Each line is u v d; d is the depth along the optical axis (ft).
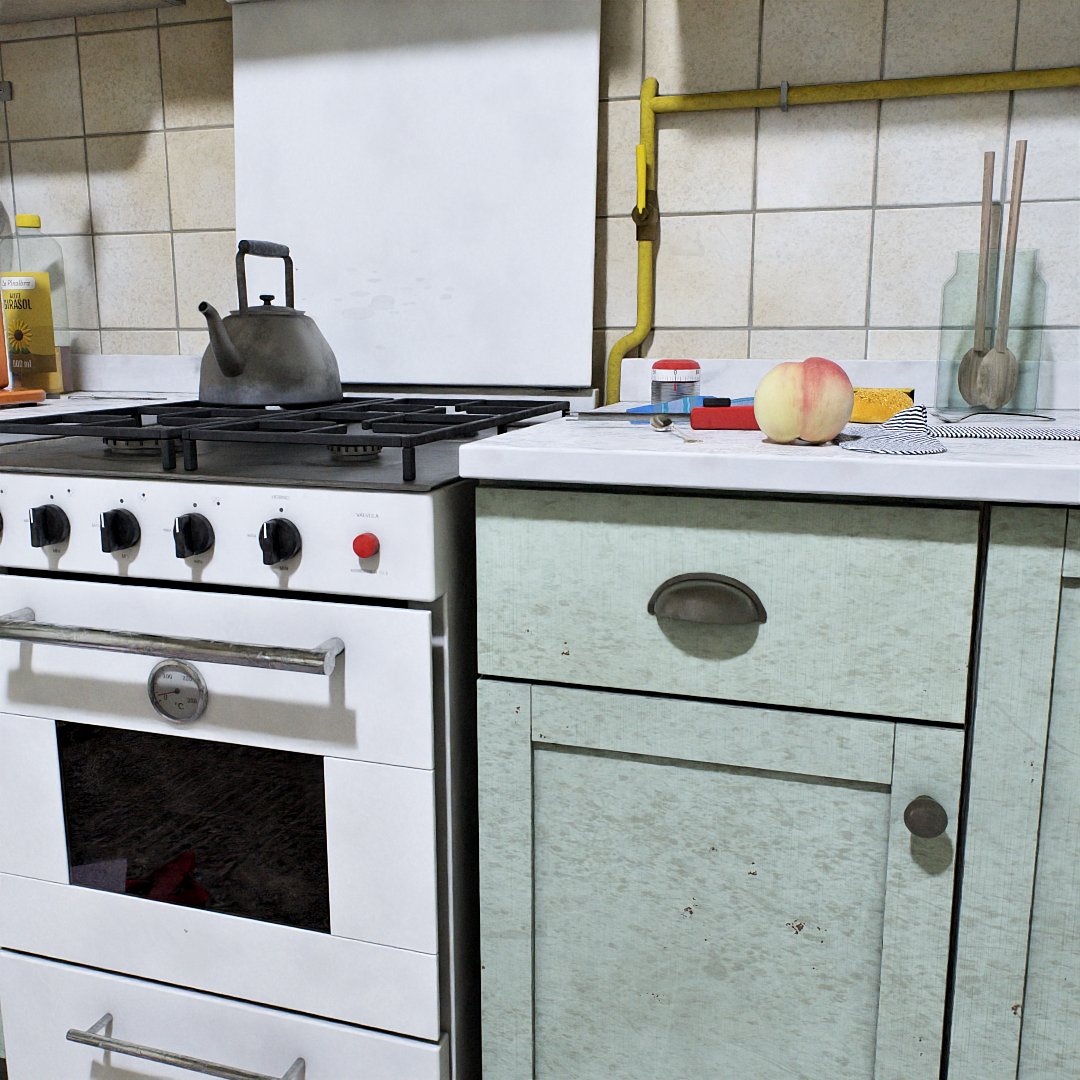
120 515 3.436
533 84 4.670
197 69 5.353
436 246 4.891
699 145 4.671
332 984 3.547
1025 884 2.928
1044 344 4.389
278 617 3.356
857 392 3.822
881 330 4.576
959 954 3.020
